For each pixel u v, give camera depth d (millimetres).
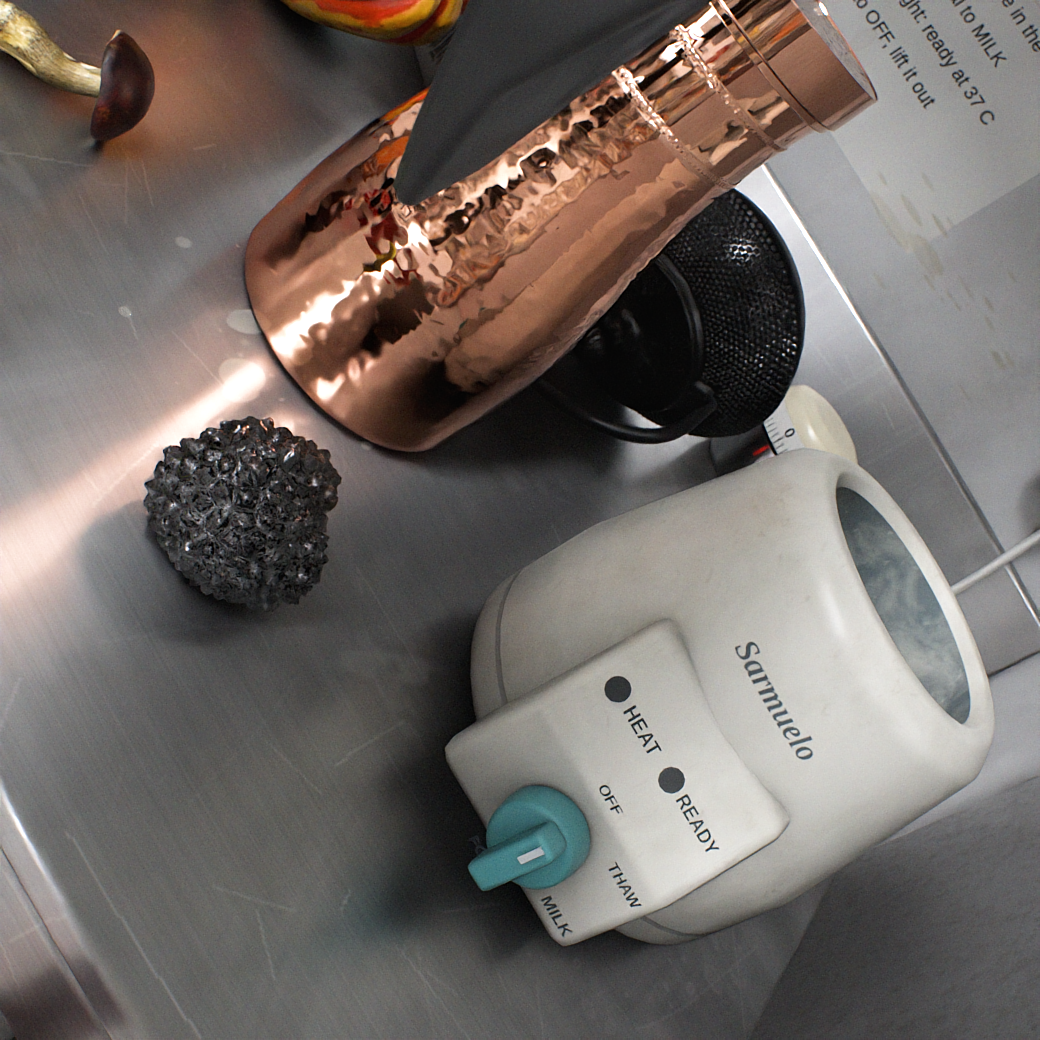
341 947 300
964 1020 471
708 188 362
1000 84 666
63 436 310
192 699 302
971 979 502
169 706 296
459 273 365
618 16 94
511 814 324
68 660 278
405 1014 305
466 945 335
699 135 343
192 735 297
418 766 357
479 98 115
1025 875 572
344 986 294
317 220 380
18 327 316
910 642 400
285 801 310
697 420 525
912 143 695
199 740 298
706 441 674
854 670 317
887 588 403
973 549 707
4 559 278
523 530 471
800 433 632
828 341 720
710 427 562
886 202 709
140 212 381
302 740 325
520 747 333
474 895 348
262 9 517
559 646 355
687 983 407
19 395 305
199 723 300
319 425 401
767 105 337
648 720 328
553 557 389
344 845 318
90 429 319
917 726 321
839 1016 543
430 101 123
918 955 557
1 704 258
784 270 514
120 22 424
